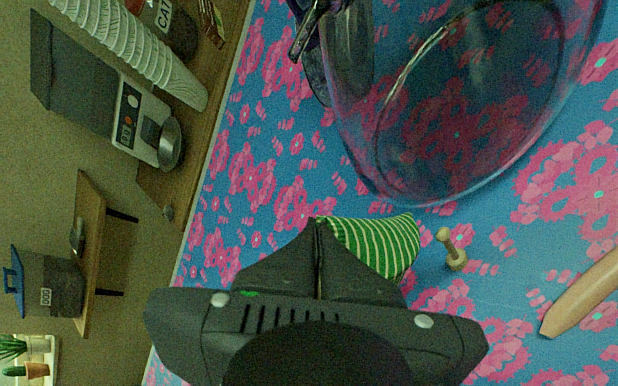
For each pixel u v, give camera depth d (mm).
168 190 892
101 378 1580
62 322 1231
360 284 97
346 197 397
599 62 240
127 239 1158
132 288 1320
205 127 745
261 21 451
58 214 967
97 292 1207
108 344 1453
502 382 310
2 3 645
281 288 90
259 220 506
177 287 82
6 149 797
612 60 235
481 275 310
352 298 92
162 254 1295
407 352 72
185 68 663
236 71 497
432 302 344
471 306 319
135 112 765
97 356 1463
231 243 560
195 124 769
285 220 469
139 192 1069
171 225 1228
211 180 575
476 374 324
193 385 93
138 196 1076
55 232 997
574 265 264
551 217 270
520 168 279
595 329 260
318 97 337
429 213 334
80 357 1406
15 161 823
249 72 479
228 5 644
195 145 780
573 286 252
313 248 124
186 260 667
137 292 1350
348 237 166
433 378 78
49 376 1390
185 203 843
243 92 493
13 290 936
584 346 266
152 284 1369
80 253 978
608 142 242
